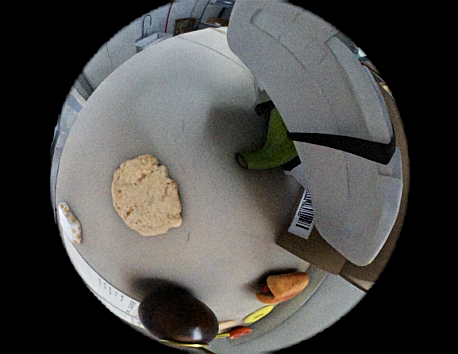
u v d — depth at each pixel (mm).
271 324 90
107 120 54
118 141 63
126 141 67
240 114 110
